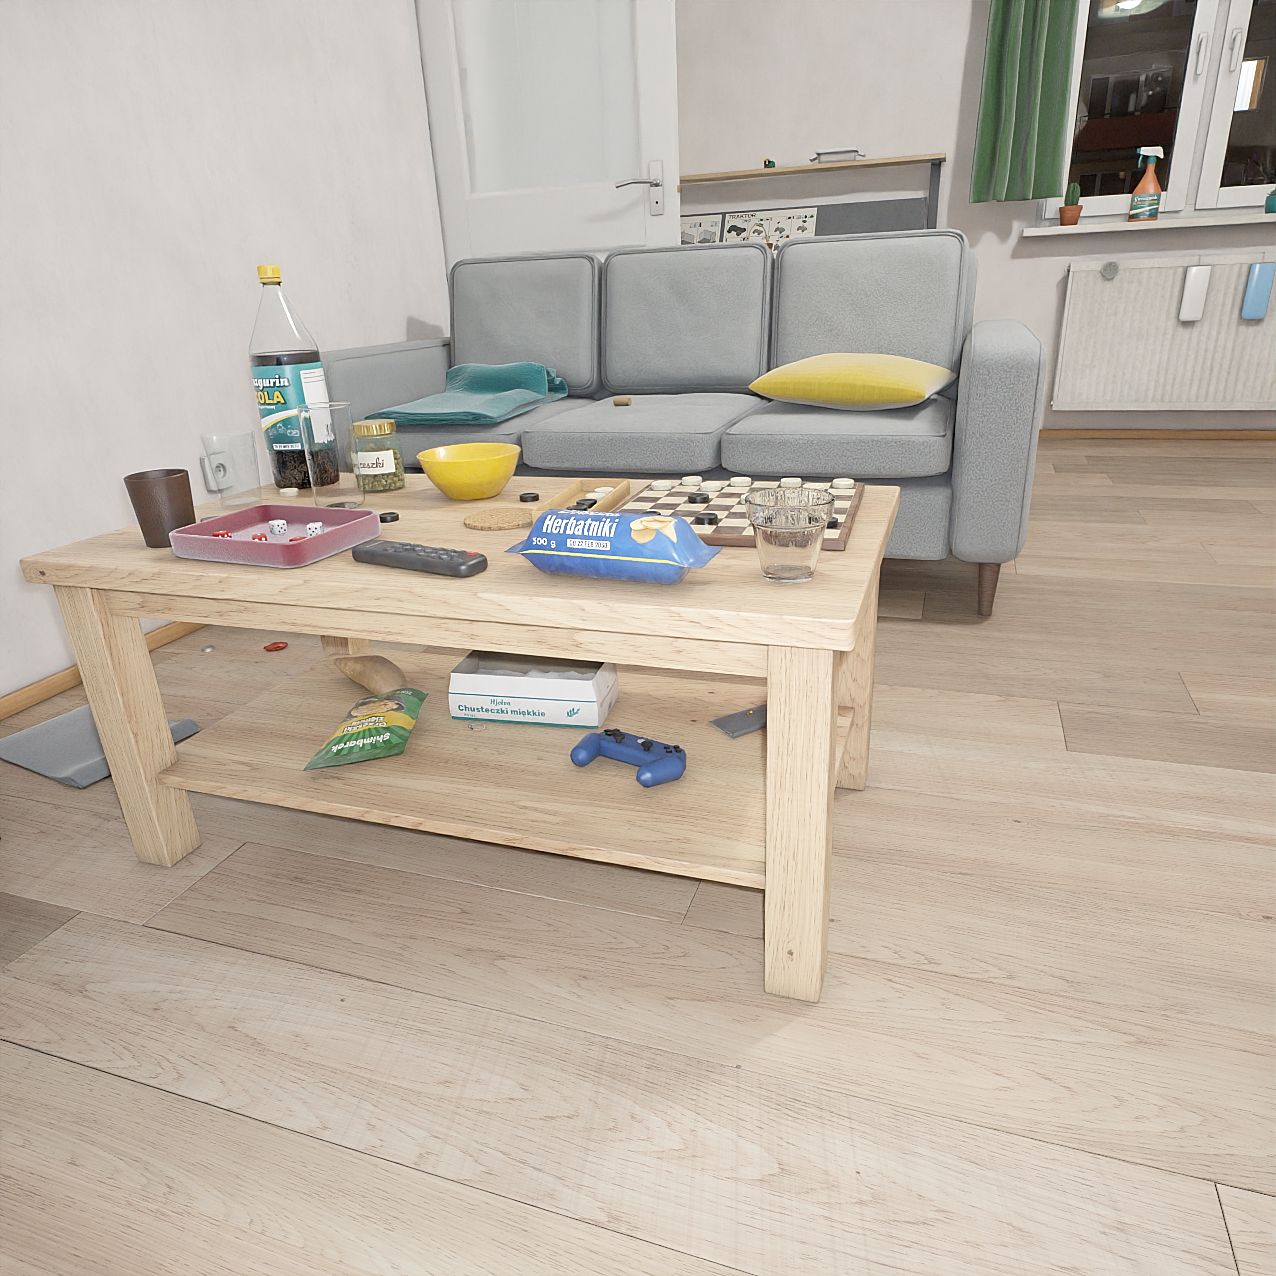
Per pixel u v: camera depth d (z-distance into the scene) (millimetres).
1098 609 2015
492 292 2627
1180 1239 708
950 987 969
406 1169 795
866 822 1269
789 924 927
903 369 1974
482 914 1118
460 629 948
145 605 1090
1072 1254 701
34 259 1716
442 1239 735
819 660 806
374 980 1019
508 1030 940
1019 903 1092
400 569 965
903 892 1121
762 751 1188
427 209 2924
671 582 856
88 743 1597
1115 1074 855
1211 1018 913
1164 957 996
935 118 3768
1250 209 3650
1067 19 3349
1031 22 3407
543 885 1167
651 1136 815
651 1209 750
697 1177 775
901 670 1751
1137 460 3521
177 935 1106
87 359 1837
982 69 3653
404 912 1128
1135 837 1207
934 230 2245
